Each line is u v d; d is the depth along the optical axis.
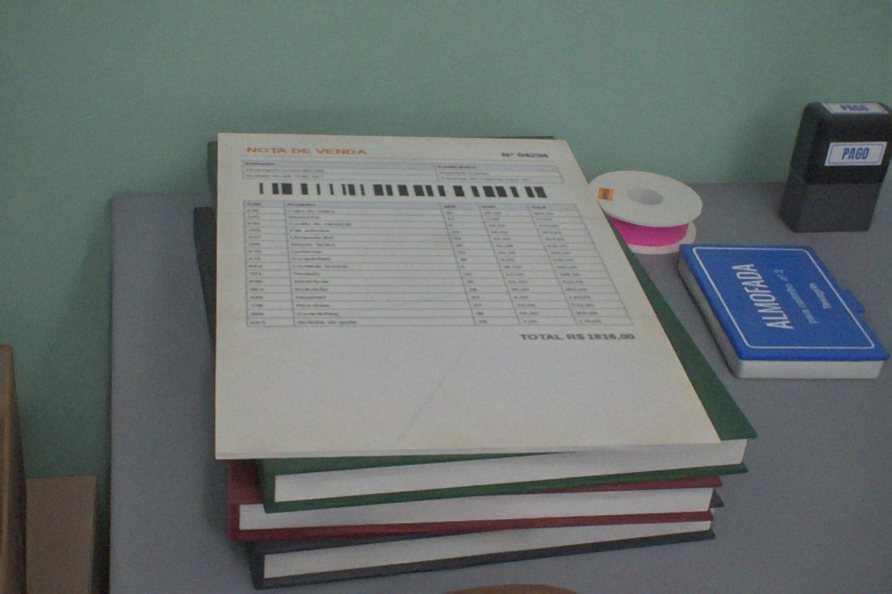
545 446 0.530
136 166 0.832
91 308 0.881
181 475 0.599
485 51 0.840
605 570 0.570
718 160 0.923
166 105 0.814
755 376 0.707
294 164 0.729
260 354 0.568
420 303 0.615
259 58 0.810
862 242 0.860
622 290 0.643
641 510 0.566
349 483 0.523
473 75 0.847
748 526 0.604
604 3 0.839
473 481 0.538
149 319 0.707
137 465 0.603
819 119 0.821
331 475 0.519
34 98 0.794
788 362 0.705
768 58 0.887
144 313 0.711
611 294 0.638
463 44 0.834
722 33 0.869
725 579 0.572
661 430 0.546
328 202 0.694
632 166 0.910
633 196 0.852
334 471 0.518
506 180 0.736
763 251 0.798
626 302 0.633
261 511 0.532
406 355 0.577
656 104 0.888
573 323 0.612
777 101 0.907
